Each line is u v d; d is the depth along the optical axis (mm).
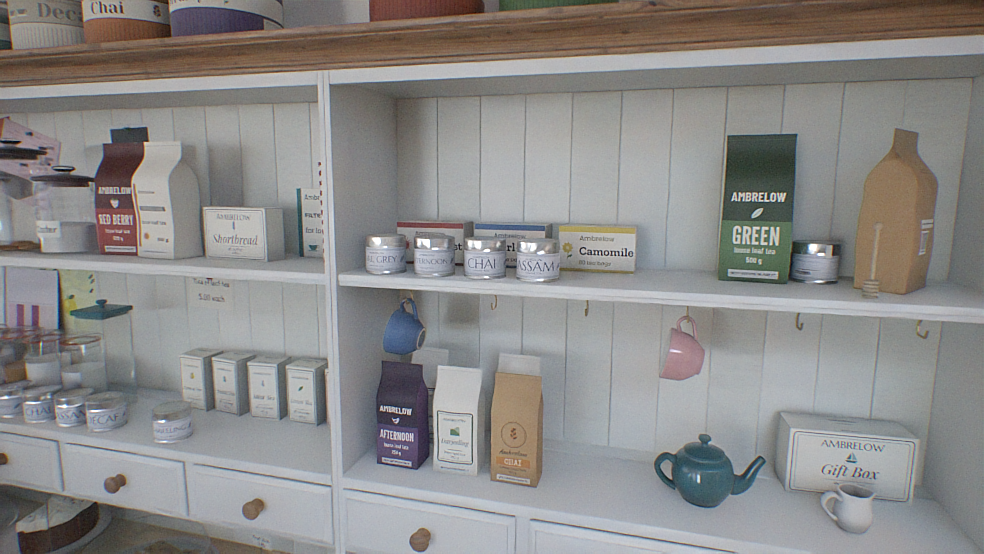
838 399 1041
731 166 938
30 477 1255
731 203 931
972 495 870
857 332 1017
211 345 1409
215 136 1320
